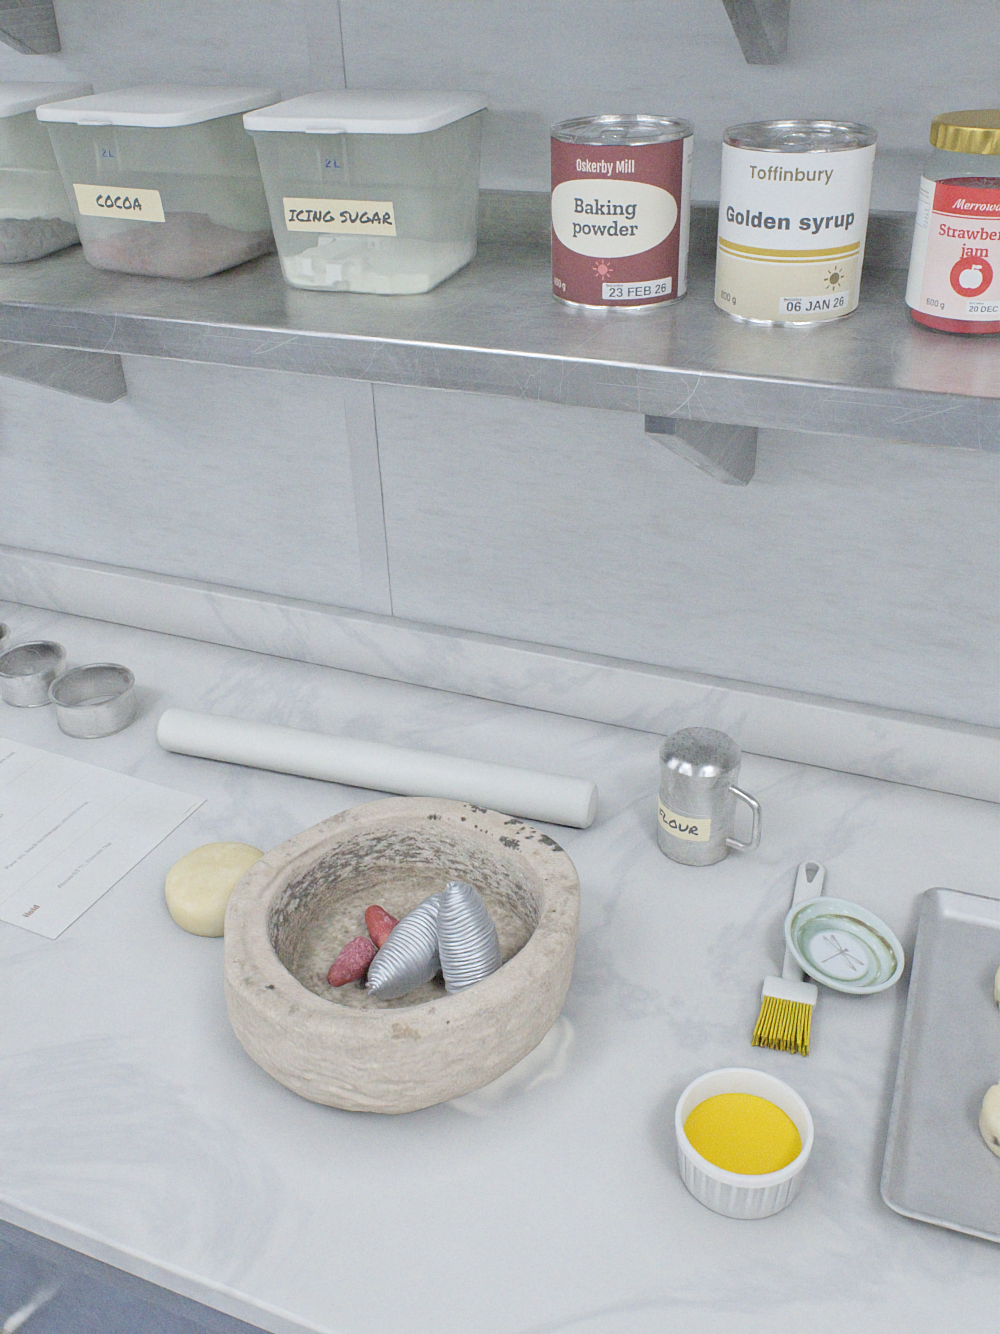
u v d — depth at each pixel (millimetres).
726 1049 945
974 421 750
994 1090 869
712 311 908
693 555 1209
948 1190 836
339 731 1320
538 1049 950
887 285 951
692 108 1010
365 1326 770
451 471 1268
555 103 1050
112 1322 962
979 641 1139
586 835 1163
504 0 1025
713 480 1162
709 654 1257
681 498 1184
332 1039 842
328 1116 904
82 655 1469
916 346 826
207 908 1049
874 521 1122
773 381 786
